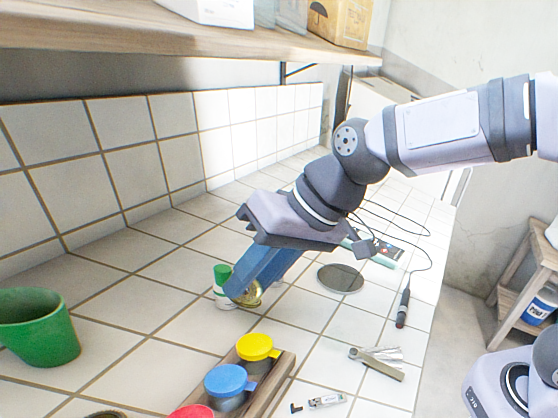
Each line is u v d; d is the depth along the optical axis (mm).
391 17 1407
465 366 1825
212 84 610
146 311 443
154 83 501
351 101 1145
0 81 340
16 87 353
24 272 412
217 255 569
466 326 2104
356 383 500
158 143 533
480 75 1524
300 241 392
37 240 415
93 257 467
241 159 757
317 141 1126
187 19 354
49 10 223
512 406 493
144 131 503
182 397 385
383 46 1472
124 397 361
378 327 608
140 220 552
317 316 565
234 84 664
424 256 879
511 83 279
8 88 347
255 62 701
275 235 352
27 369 343
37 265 426
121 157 482
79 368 363
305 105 957
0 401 316
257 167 831
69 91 400
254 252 391
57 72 383
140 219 551
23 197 386
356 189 376
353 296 641
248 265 398
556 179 1819
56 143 398
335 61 647
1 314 319
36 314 343
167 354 413
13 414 313
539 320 1988
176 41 310
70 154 417
